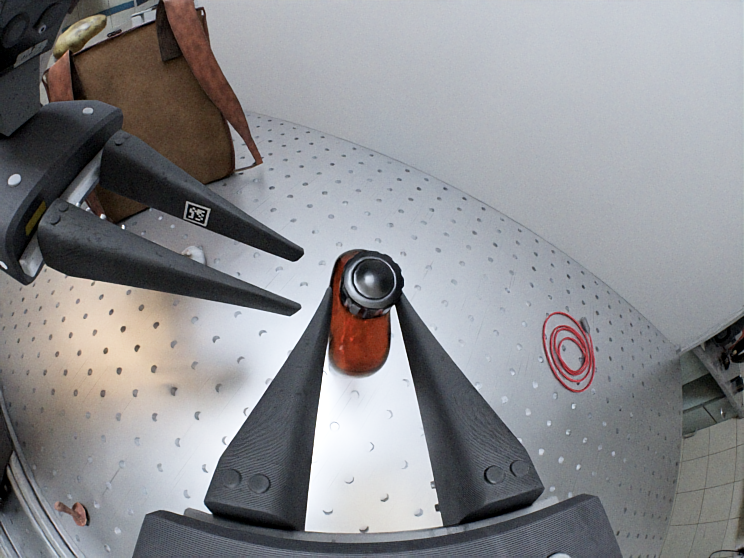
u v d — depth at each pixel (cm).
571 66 27.6
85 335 30.3
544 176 46.3
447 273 46.5
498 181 53.7
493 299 44.7
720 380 37.6
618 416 33.5
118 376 28.7
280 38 49.8
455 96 44.8
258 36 51.1
